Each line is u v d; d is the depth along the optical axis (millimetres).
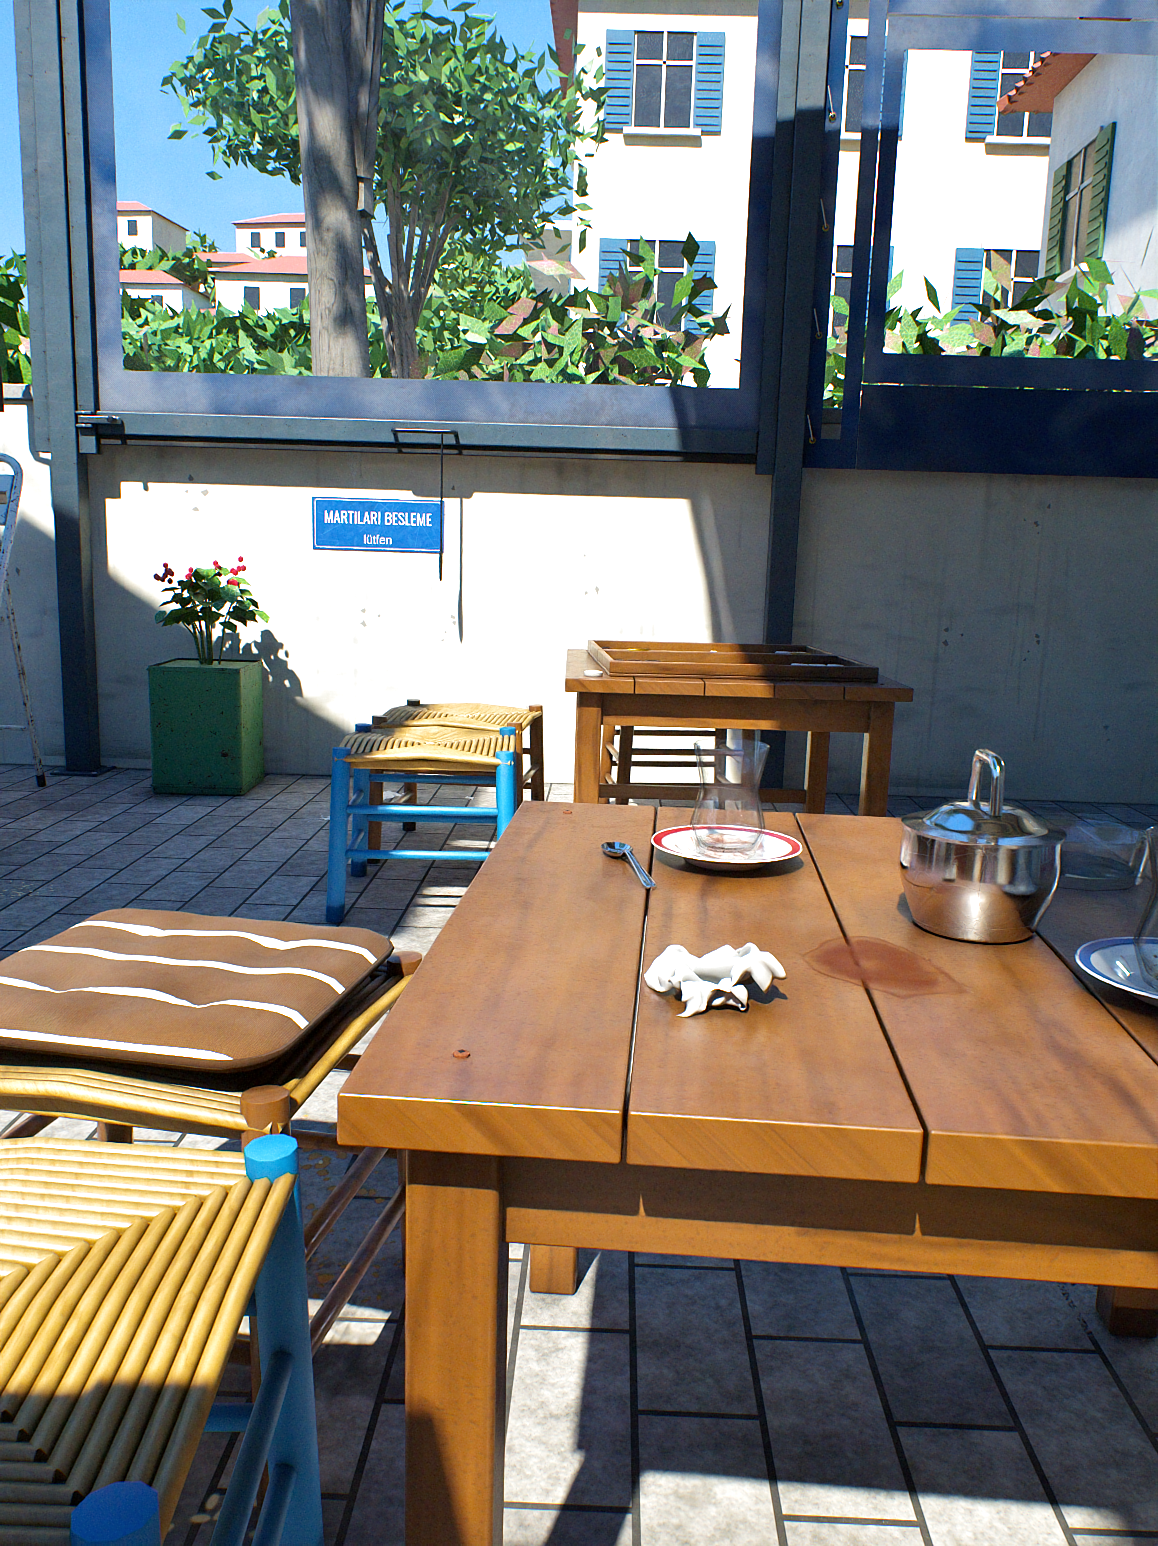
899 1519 863
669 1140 498
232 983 918
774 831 1001
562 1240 550
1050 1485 899
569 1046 560
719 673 2159
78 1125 1395
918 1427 955
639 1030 581
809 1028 590
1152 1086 537
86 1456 499
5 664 3447
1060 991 651
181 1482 490
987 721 3408
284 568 3378
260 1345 750
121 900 2248
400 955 1076
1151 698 3385
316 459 3322
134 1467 493
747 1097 513
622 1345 1041
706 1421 954
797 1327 1073
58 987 914
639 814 1049
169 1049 813
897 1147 491
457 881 2443
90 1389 535
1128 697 3386
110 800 3075
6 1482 484
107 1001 870
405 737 2333
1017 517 3305
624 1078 529
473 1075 526
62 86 3079
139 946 991
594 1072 533
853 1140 492
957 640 3369
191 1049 812
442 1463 561
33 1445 506
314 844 2700
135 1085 827
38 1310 583
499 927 729
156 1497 463
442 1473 562
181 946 989
